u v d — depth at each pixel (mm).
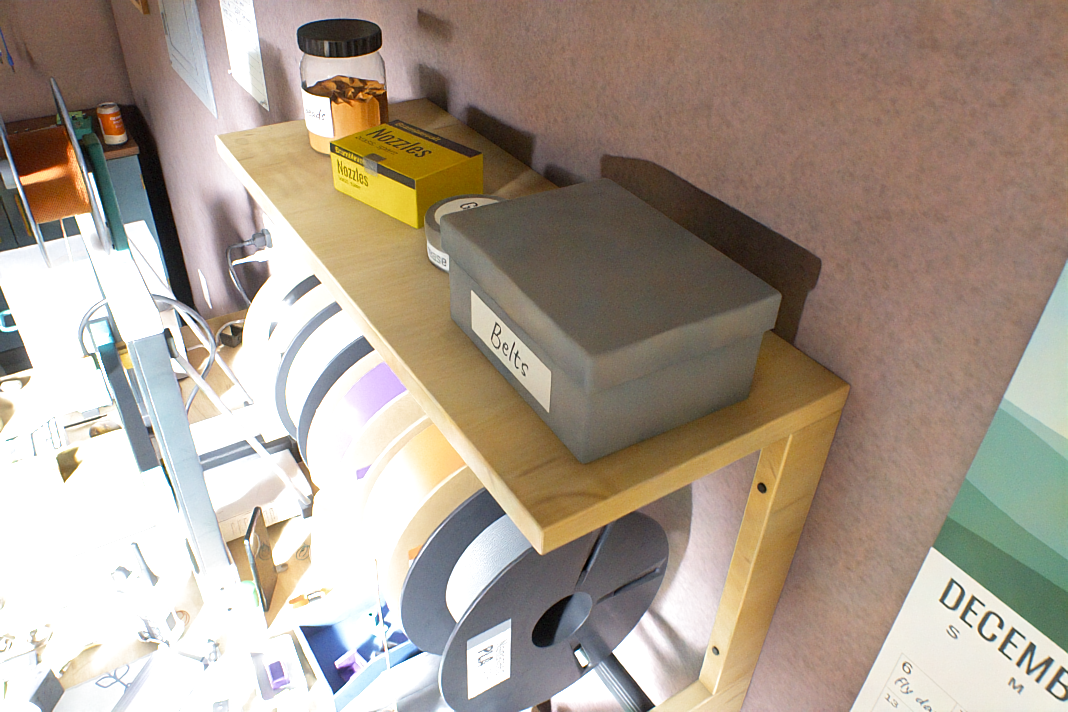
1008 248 370
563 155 658
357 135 648
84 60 2679
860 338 459
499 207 486
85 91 2729
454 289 496
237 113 1568
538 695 641
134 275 956
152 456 1093
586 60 595
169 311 1506
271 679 1069
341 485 666
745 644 603
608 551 582
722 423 443
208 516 1091
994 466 406
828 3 411
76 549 1127
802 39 431
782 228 484
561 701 1036
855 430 483
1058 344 360
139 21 2243
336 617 1153
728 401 451
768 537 523
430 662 1060
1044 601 403
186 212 2541
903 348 437
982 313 391
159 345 925
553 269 430
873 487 484
